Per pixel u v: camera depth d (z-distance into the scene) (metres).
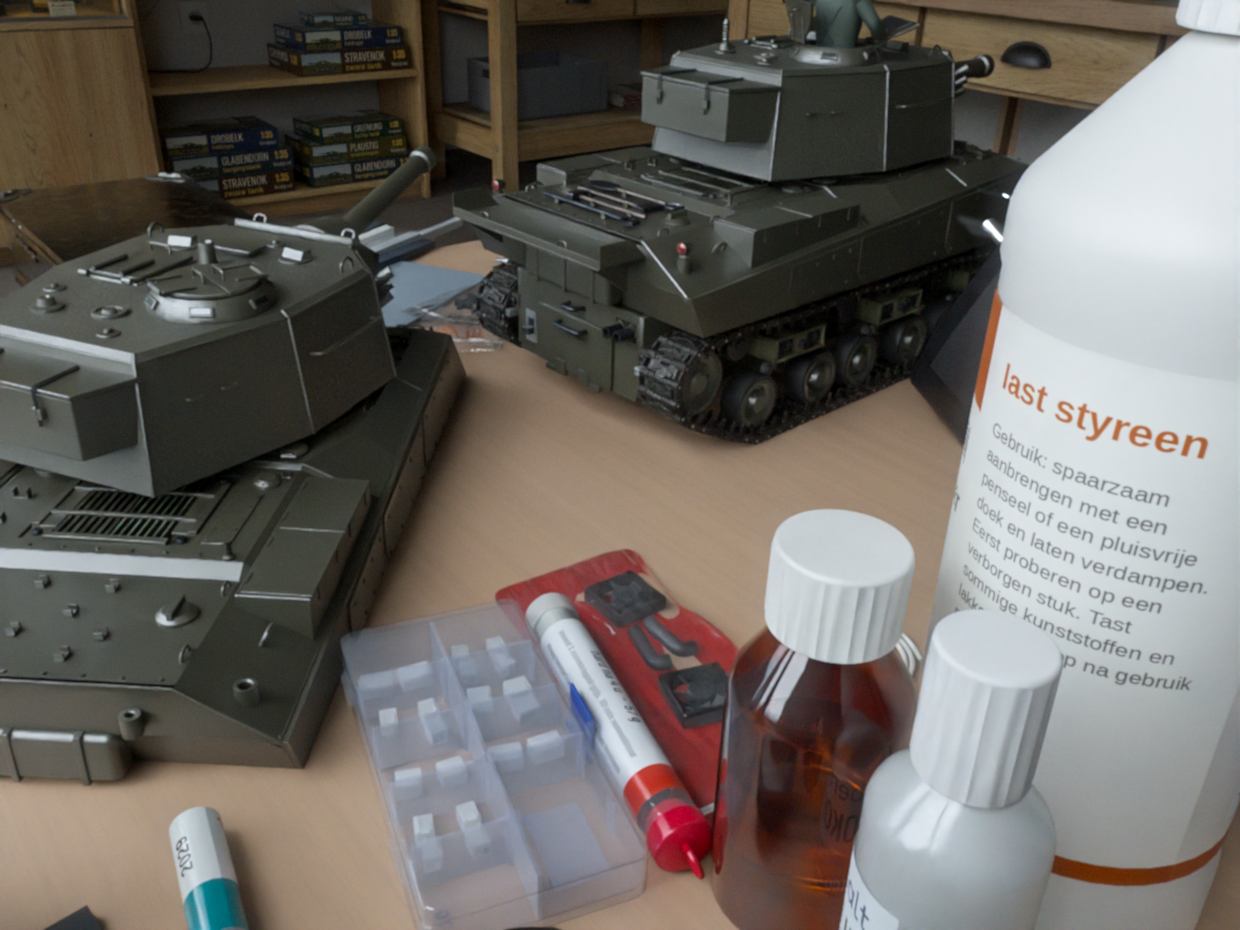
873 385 0.654
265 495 0.434
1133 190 0.222
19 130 2.910
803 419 0.608
